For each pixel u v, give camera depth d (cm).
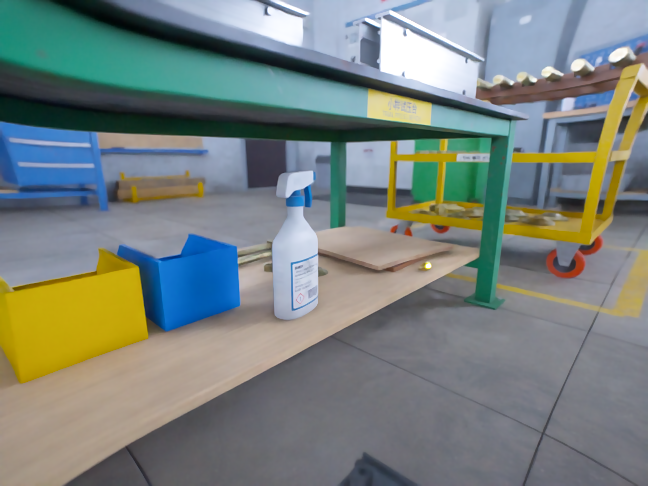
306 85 44.2
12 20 25.7
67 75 27.3
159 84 31.8
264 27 66.1
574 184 292.6
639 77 119.7
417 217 172.1
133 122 88.4
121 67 29.5
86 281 51.5
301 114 48.3
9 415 43.9
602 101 306.7
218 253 66.6
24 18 25.9
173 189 397.2
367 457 37.6
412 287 84.1
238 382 50.1
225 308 69.8
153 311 64.2
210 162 448.1
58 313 49.8
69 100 71.4
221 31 32.3
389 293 78.9
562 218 168.4
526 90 145.3
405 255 99.4
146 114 91.4
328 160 516.6
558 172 328.0
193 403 45.3
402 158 172.1
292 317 65.4
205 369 50.9
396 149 175.4
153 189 381.2
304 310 67.2
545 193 298.1
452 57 93.7
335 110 48.7
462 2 336.0
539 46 316.5
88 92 61.3
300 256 63.9
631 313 109.6
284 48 37.6
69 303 50.5
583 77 133.7
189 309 64.2
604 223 149.3
